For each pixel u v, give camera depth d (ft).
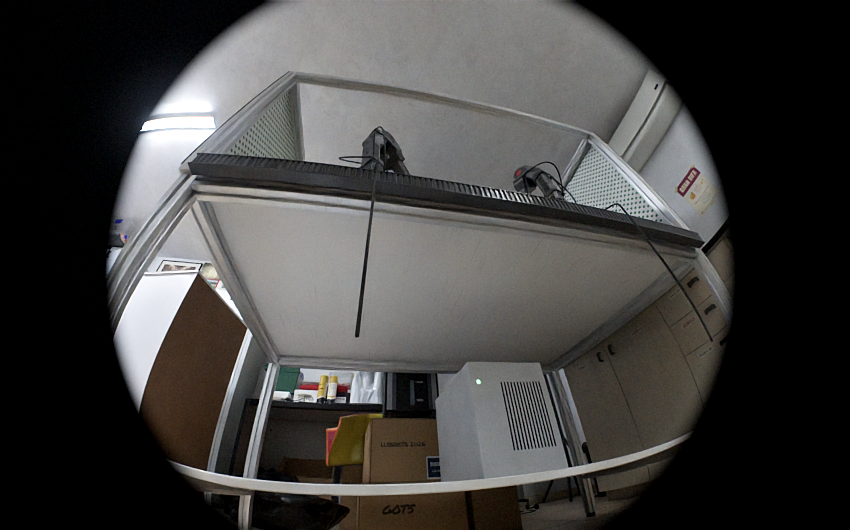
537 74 5.670
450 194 1.951
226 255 2.342
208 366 4.540
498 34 5.059
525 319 3.566
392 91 3.796
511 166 7.488
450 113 6.346
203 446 4.090
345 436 5.183
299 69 5.391
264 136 3.128
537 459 2.041
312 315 3.258
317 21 4.708
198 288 4.421
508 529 3.402
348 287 2.867
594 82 5.742
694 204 4.908
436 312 3.330
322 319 3.337
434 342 3.962
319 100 5.941
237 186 1.747
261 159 1.775
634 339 4.374
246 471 3.029
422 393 4.859
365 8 4.613
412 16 4.782
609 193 4.052
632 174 3.485
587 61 5.386
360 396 6.386
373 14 4.712
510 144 6.991
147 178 6.867
